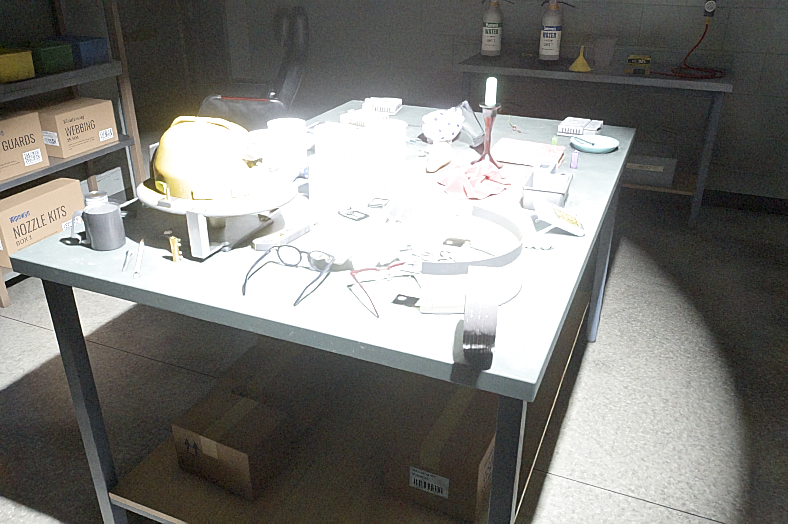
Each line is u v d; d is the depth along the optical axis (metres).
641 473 1.998
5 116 2.808
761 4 3.488
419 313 1.171
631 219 3.796
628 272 3.196
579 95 4.035
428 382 1.772
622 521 1.834
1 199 2.936
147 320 2.786
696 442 2.121
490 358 1.047
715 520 1.841
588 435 2.150
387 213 1.580
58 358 2.534
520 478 1.705
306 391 1.830
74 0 3.393
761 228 3.683
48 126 3.030
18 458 2.049
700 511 1.867
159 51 6.387
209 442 1.619
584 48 3.895
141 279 1.284
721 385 2.392
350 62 4.543
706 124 3.763
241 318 1.183
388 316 1.162
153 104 6.354
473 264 1.138
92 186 3.659
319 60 4.631
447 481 1.554
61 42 3.063
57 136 3.033
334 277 1.294
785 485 1.956
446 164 1.937
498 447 1.108
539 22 3.957
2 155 2.776
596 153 2.035
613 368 2.484
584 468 2.016
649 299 2.958
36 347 2.601
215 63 4.620
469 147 2.094
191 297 1.221
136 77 6.177
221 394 1.772
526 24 3.991
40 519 1.835
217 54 4.584
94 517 1.842
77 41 3.240
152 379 2.415
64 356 1.498
